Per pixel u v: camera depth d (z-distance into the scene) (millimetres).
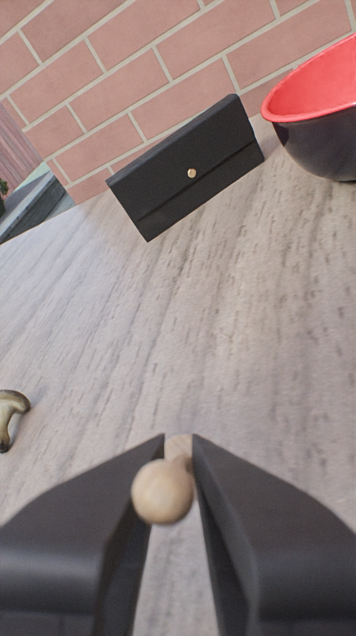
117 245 592
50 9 735
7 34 774
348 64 425
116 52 767
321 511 77
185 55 752
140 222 525
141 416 309
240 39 721
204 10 701
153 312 408
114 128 865
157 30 732
